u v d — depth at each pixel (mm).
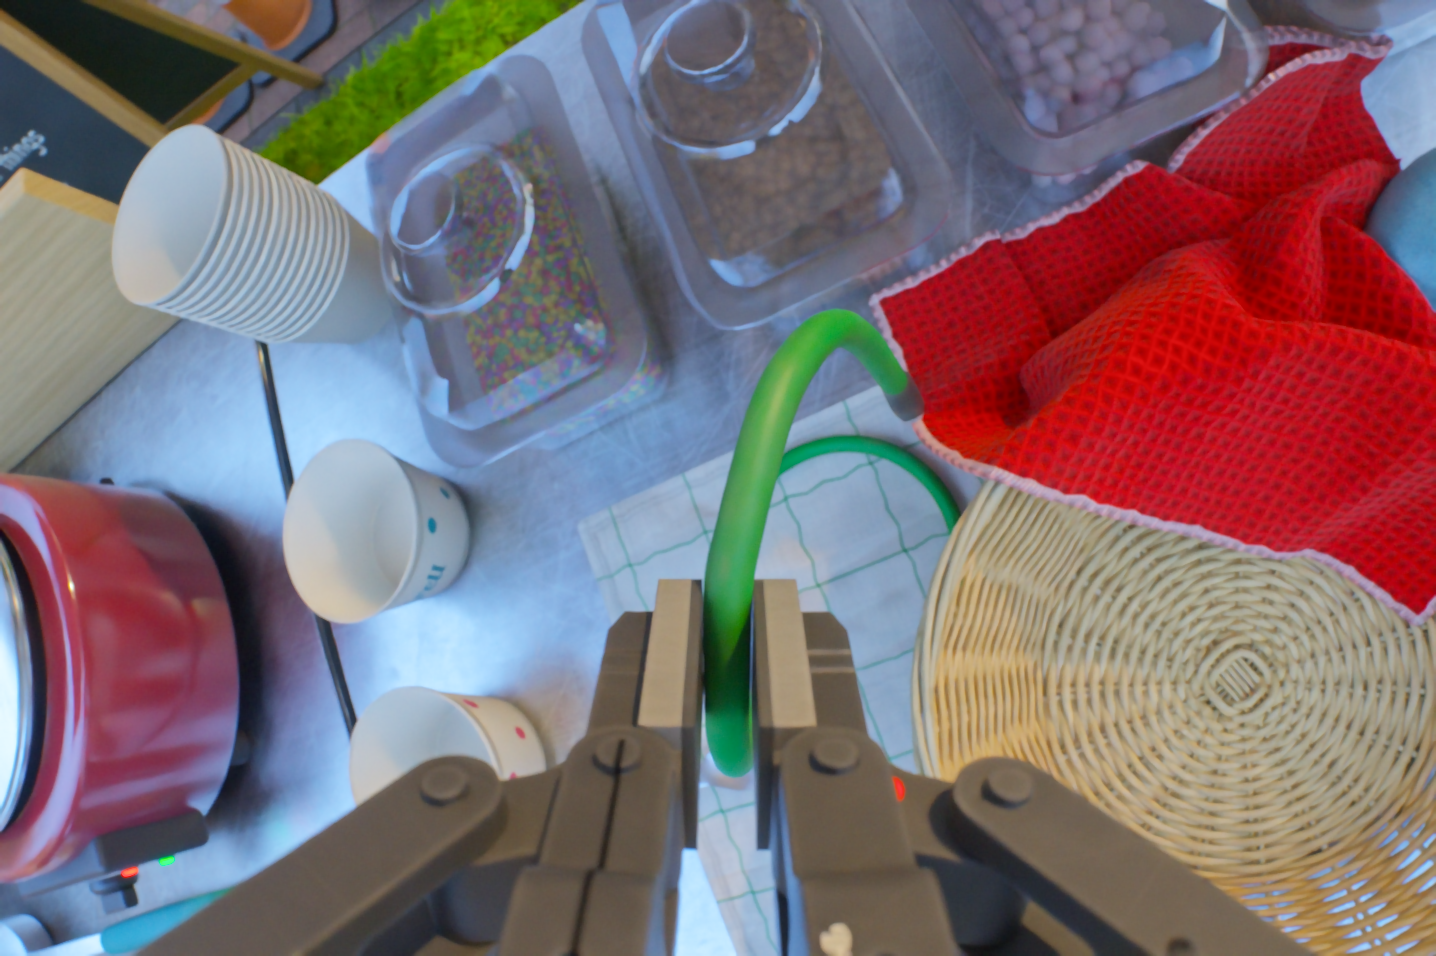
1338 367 237
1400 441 235
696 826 105
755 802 111
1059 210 331
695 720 102
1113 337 264
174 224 374
